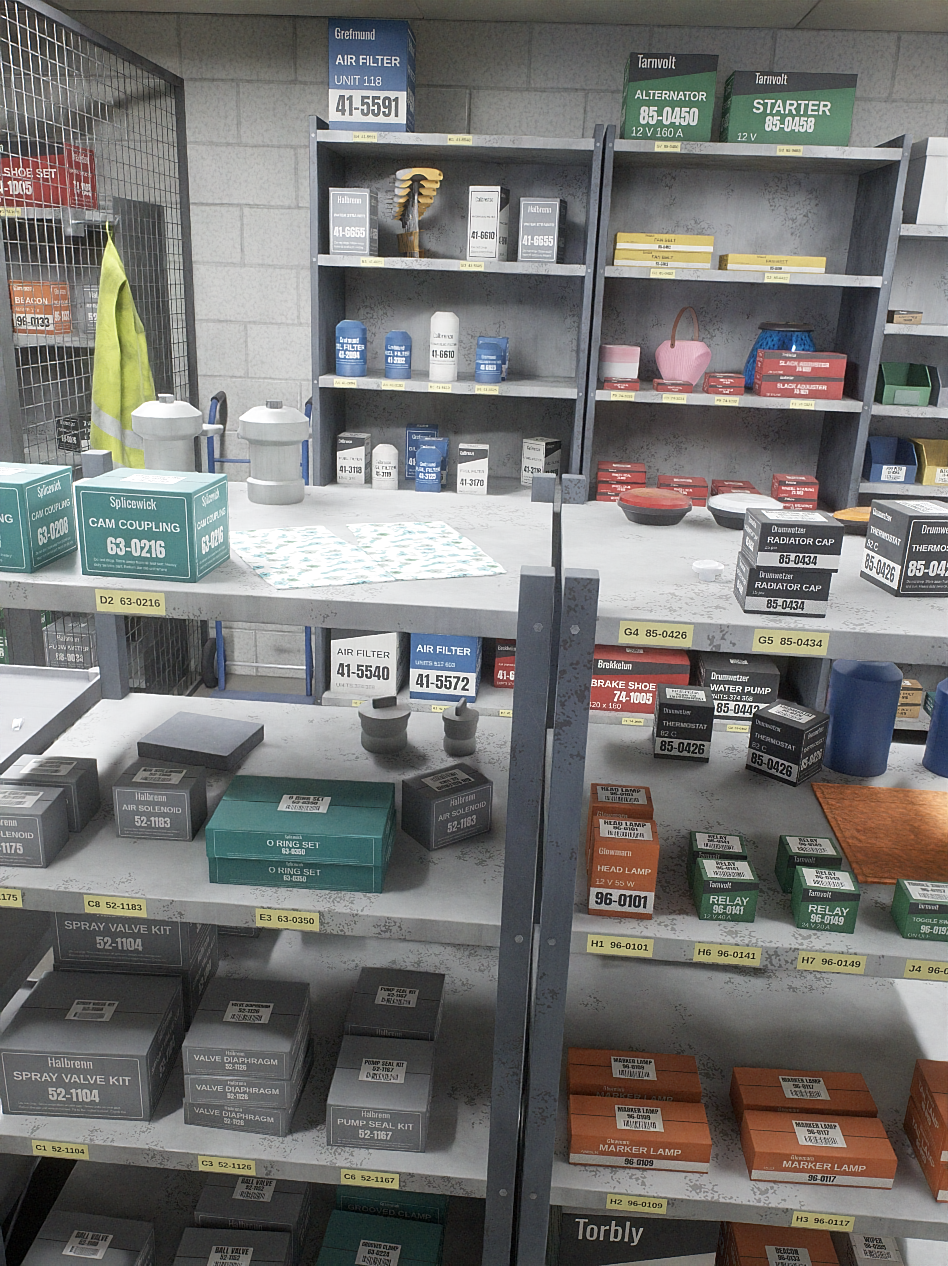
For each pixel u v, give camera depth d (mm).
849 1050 1565
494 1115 1280
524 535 1389
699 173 3532
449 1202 1722
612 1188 1310
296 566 1190
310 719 1720
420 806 1336
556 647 1676
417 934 1206
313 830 1221
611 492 3496
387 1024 1479
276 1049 1331
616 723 3719
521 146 3142
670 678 3690
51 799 1277
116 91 3600
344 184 3618
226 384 3894
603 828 1210
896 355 3669
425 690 3773
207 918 1222
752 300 3648
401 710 1609
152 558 1115
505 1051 1248
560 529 1613
